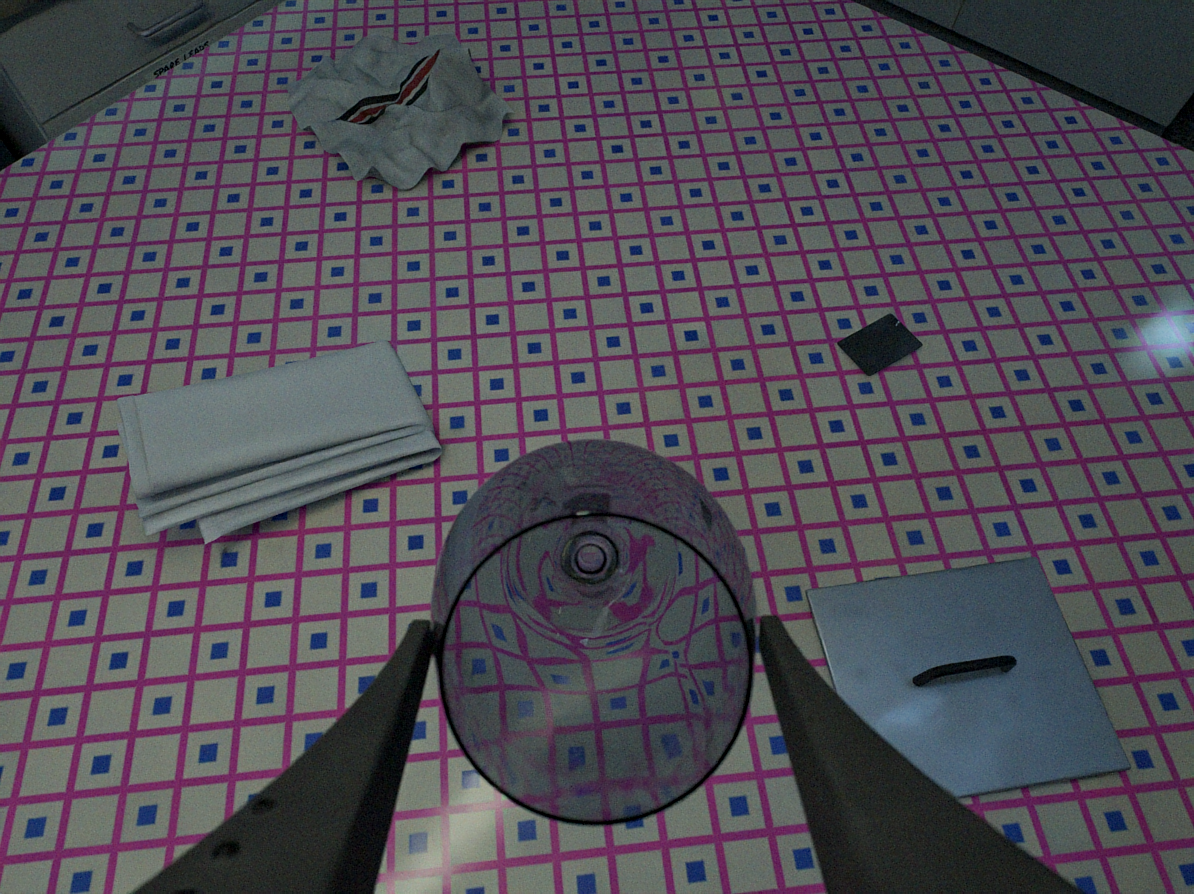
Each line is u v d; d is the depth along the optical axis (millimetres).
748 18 1049
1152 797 598
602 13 1050
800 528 700
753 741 614
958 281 837
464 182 898
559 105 962
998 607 658
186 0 1219
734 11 1056
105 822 581
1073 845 582
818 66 1003
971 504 713
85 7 1118
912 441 743
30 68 1108
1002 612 656
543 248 852
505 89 975
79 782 594
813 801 132
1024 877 106
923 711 617
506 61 1000
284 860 111
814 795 131
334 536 691
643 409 757
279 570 675
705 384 771
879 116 960
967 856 109
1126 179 913
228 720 616
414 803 590
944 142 939
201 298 814
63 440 733
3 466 719
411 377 771
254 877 108
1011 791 599
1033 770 597
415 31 1027
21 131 1264
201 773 598
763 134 942
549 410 755
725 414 755
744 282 833
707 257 849
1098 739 609
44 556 678
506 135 936
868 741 132
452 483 716
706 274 837
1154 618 664
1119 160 928
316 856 111
